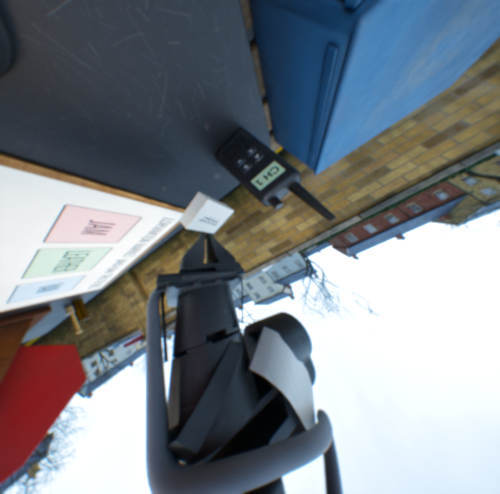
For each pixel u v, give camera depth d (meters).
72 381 0.275
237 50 0.092
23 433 0.214
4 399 0.222
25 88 0.069
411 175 0.755
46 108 0.077
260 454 0.054
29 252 0.151
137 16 0.066
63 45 0.064
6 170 0.088
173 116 0.107
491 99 0.660
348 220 0.831
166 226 0.231
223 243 1.167
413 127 0.757
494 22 0.208
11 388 0.231
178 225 0.255
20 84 0.068
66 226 0.144
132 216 0.175
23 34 0.058
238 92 0.113
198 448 0.054
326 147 0.301
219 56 0.090
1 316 0.248
